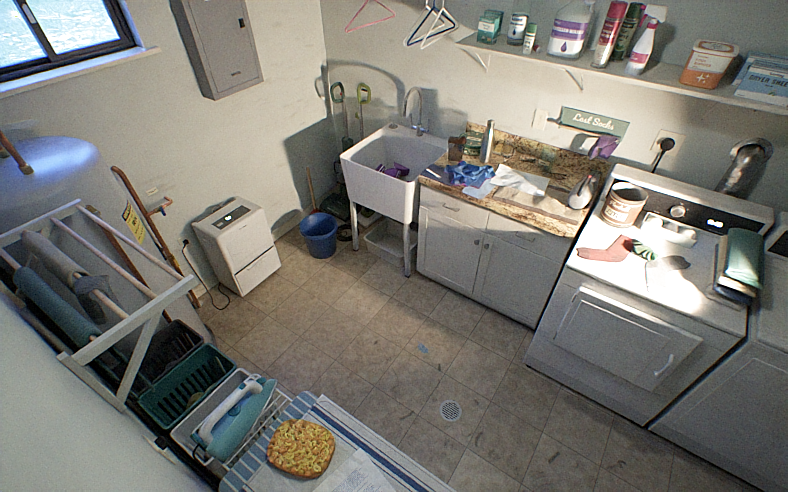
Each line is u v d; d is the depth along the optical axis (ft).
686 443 6.500
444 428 6.940
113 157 6.438
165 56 6.480
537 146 7.639
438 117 8.618
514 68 7.087
